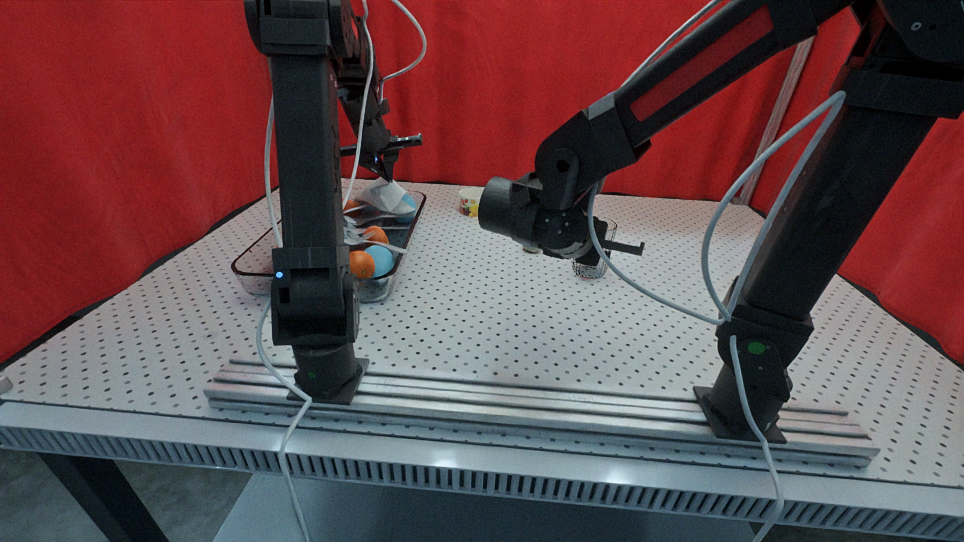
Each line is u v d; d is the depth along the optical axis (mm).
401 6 501
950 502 410
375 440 446
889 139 278
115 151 652
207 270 725
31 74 521
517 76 1029
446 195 1094
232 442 437
